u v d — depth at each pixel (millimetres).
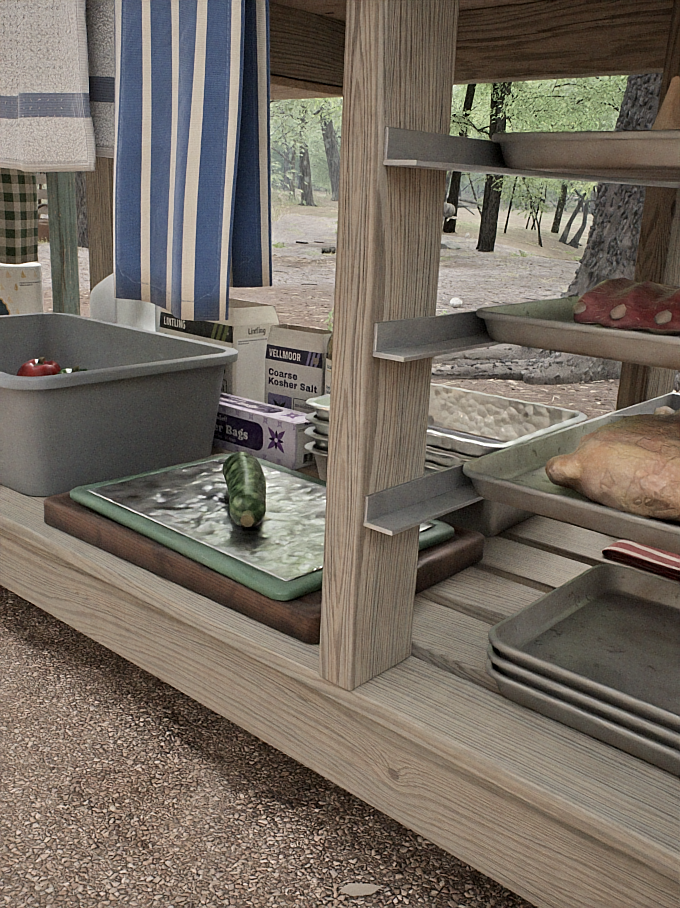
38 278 2013
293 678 819
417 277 713
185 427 1352
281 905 823
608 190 3469
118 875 850
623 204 3396
